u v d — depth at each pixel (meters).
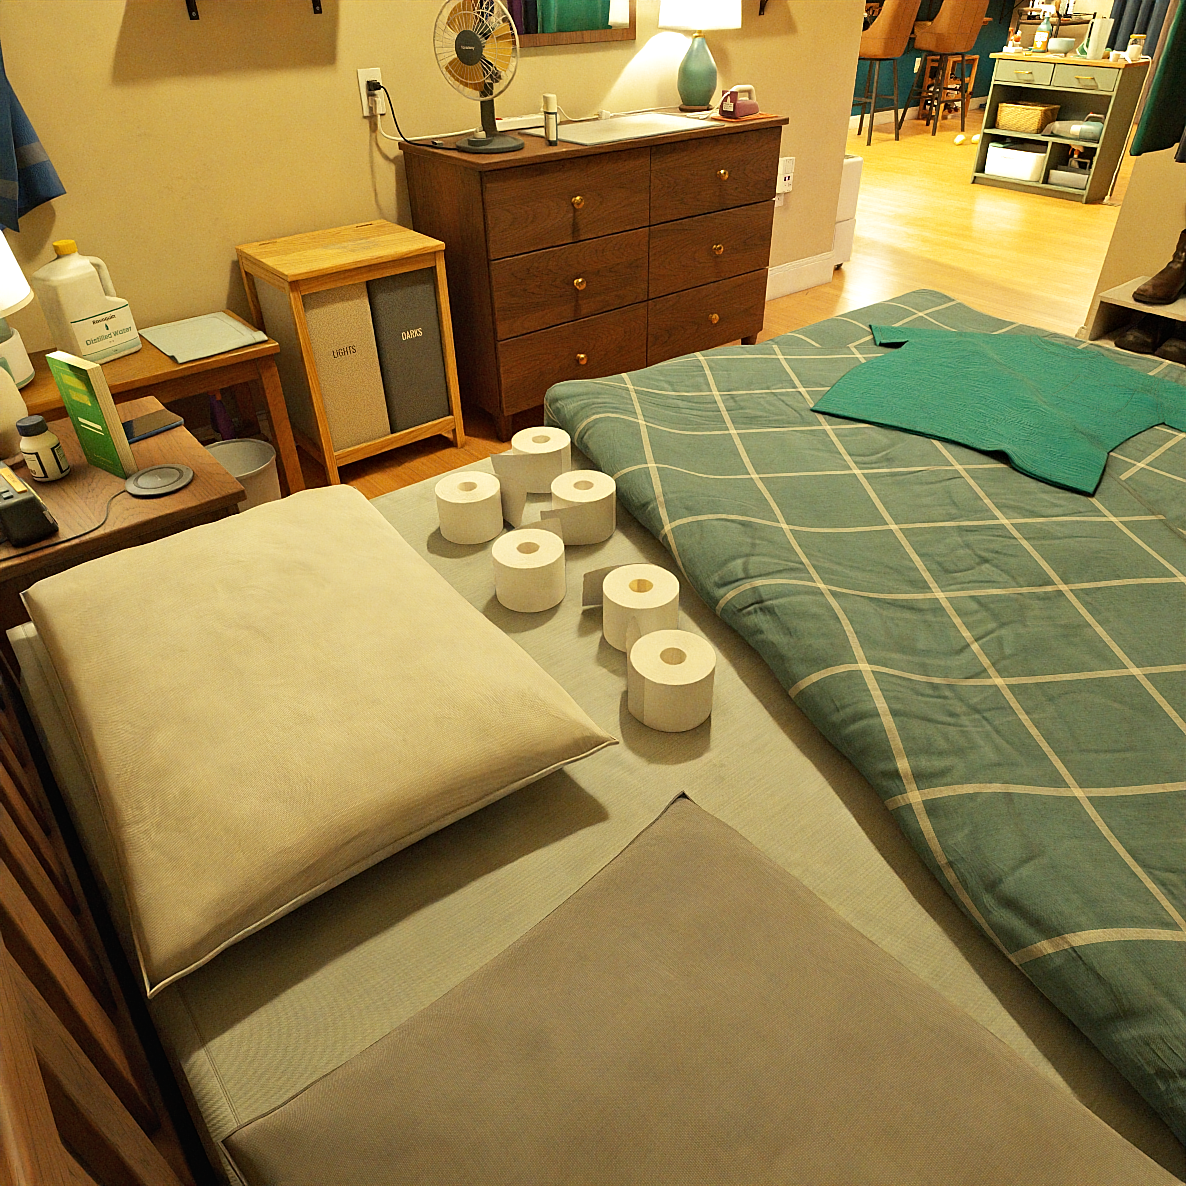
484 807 0.866
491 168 2.260
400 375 2.501
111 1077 0.612
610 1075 0.530
